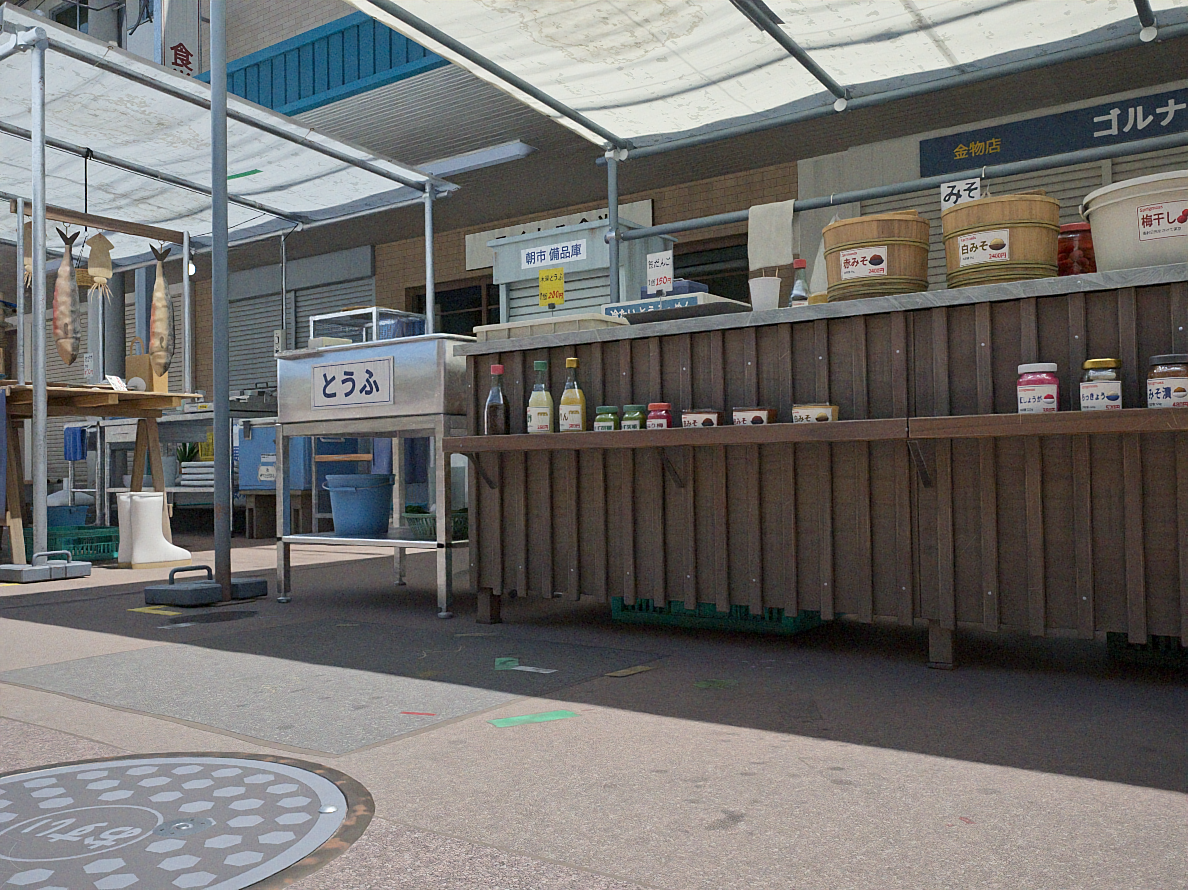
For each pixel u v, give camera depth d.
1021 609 1.920
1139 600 1.792
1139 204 1.838
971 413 1.977
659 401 2.370
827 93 4.510
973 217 2.012
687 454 2.323
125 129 5.116
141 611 3.077
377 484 3.256
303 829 1.175
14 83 4.625
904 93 4.300
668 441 2.208
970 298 1.951
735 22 3.895
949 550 1.983
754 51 4.106
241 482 6.394
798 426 2.034
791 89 4.449
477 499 2.702
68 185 6.044
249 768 1.420
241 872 1.052
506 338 2.674
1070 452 1.874
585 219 9.373
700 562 2.319
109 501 7.327
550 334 2.537
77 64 4.468
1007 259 1.983
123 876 1.047
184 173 5.856
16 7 4.000
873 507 2.087
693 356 2.335
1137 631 1.794
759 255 4.672
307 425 3.176
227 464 3.255
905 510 2.033
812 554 2.163
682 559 2.347
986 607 1.942
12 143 5.401
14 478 4.325
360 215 6.344
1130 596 1.800
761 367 2.236
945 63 4.137
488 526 2.688
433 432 3.554
